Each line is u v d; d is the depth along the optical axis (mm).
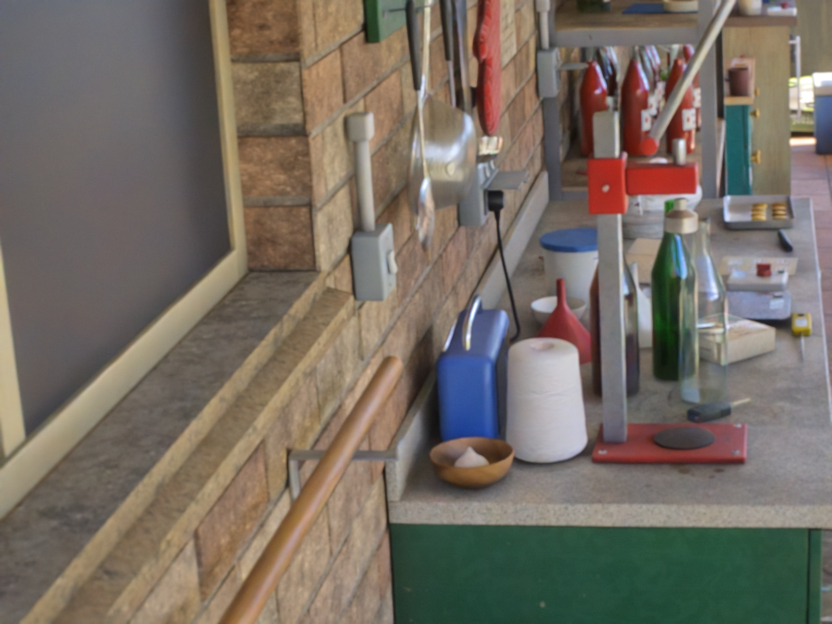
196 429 1692
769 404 2794
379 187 2499
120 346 1774
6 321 1501
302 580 2072
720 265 3577
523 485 2542
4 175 1502
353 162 2345
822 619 2631
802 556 2427
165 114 1909
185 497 1588
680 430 2669
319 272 2166
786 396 2824
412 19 2434
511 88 3763
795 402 2795
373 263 2305
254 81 2117
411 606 2556
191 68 1995
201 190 2030
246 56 2117
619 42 4171
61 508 1491
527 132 3998
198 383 1789
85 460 1598
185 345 1914
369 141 2433
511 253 3602
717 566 2454
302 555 2073
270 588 1644
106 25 1736
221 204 2104
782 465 2549
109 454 1609
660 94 4975
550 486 2532
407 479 2573
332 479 1883
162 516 1544
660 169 2514
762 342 3020
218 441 1713
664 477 2536
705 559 2454
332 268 2242
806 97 9170
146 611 1554
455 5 2824
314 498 1822
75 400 1636
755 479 2506
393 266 2336
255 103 2125
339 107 2266
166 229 1912
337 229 2248
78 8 1665
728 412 2754
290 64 2104
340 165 2275
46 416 1588
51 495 1521
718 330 3004
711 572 2458
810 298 3326
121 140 1778
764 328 3031
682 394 2865
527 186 3984
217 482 1655
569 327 3050
